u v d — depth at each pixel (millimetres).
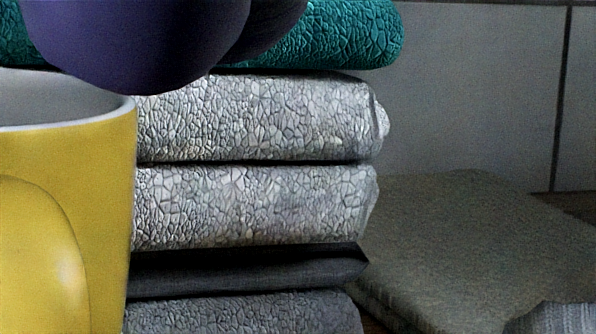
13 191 239
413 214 640
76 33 69
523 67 733
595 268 570
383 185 696
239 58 93
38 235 231
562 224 637
